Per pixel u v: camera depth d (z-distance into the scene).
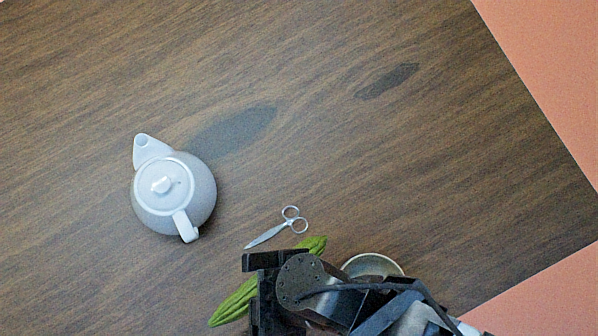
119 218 0.876
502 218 0.866
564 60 0.893
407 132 0.884
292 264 0.548
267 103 0.893
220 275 0.863
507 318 0.850
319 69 0.898
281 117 0.890
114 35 0.910
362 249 0.864
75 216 0.877
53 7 0.916
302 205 0.873
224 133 0.889
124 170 0.885
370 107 0.889
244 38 0.906
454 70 0.894
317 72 0.897
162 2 0.915
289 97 0.894
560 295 0.852
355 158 0.880
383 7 0.907
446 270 0.858
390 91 0.892
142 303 0.860
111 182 0.883
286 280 0.545
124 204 0.878
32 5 0.917
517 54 0.895
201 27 0.909
